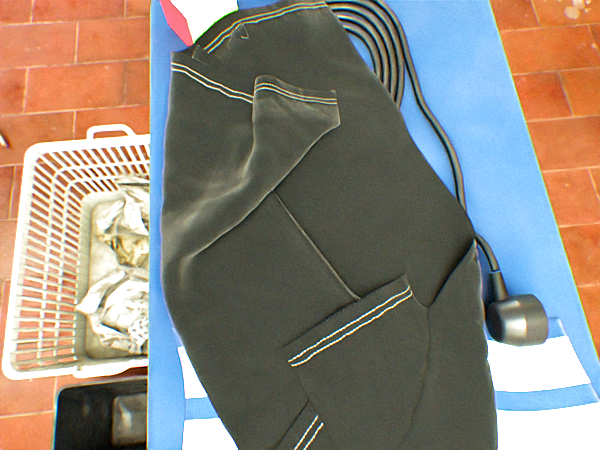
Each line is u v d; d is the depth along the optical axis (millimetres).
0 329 1200
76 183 1340
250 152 375
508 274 361
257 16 400
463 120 407
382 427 313
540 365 338
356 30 431
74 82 1455
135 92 1445
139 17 1543
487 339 342
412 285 354
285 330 340
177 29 422
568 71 1488
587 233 1305
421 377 319
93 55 1490
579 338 345
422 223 372
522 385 333
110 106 1428
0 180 1341
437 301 342
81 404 1004
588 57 1507
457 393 319
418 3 450
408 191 381
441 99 414
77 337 1151
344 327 334
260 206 369
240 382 325
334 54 424
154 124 404
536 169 393
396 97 409
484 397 316
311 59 415
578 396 331
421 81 420
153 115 407
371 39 435
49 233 1102
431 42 435
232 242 362
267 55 403
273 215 365
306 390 324
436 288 353
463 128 404
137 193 1173
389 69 424
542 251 368
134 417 1129
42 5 1555
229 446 318
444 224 372
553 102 1449
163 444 319
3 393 1149
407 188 382
